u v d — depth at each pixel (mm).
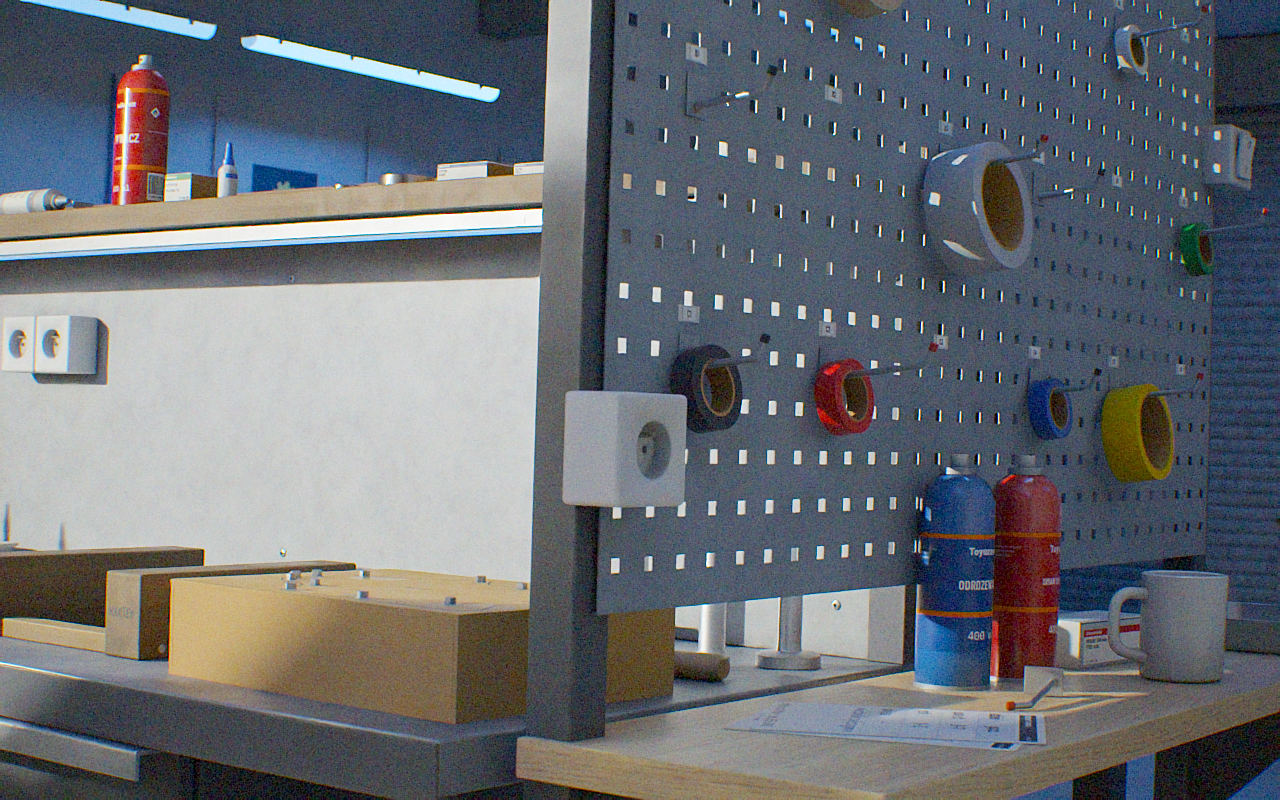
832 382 1520
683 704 1526
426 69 9075
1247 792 6070
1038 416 1826
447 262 2179
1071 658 1802
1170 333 2140
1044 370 1880
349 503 2259
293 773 1383
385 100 9849
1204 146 2217
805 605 1881
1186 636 1707
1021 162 1836
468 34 10340
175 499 2448
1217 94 10690
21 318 2581
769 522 1495
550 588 1326
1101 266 1987
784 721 1428
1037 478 1708
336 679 1453
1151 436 2025
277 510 2333
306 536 2301
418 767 1310
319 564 1837
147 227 2256
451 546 2161
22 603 1804
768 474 1493
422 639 1397
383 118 9840
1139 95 2066
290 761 1386
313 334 2306
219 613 1542
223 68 8988
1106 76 1996
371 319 2248
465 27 10320
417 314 2204
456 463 2160
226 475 2391
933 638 1638
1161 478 1979
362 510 2246
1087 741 1388
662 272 1381
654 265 1373
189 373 2440
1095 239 1975
